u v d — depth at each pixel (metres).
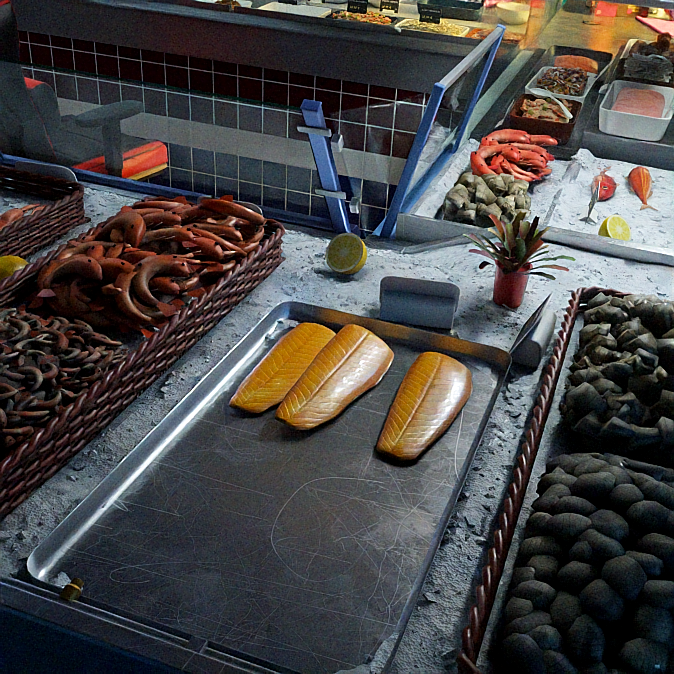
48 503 0.785
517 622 0.629
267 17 3.145
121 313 1.010
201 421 0.914
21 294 1.068
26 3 3.381
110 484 0.800
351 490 0.834
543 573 0.667
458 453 0.896
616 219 1.500
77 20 3.333
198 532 0.769
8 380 0.832
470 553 0.772
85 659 0.606
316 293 1.196
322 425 0.923
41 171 1.398
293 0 3.228
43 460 0.800
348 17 3.270
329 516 0.799
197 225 1.167
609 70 2.605
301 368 0.995
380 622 0.694
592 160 1.880
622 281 1.285
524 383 1.022
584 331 1.018
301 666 0.652
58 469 0.828
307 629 0.683
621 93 2.026
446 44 2.942
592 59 2.690
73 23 3.342
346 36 3.013
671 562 0.656
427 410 0.935
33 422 0.824
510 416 0.962
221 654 0.599
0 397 0.803
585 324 1.067
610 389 0.898
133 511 0.787
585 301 1.140
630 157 1.913
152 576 0.720
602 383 0.905
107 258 1.046
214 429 0.904
